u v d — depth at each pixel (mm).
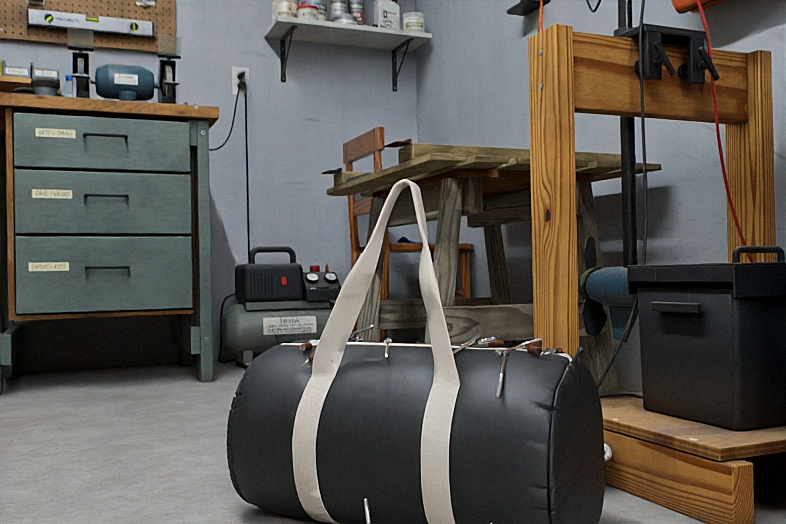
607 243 2255
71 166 2347
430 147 1838
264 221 3214
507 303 2543
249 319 2800
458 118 3117
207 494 1223
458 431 911
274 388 1063
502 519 885
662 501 1117
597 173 2037
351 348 1094
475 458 893
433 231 3349
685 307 1172
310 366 1071
